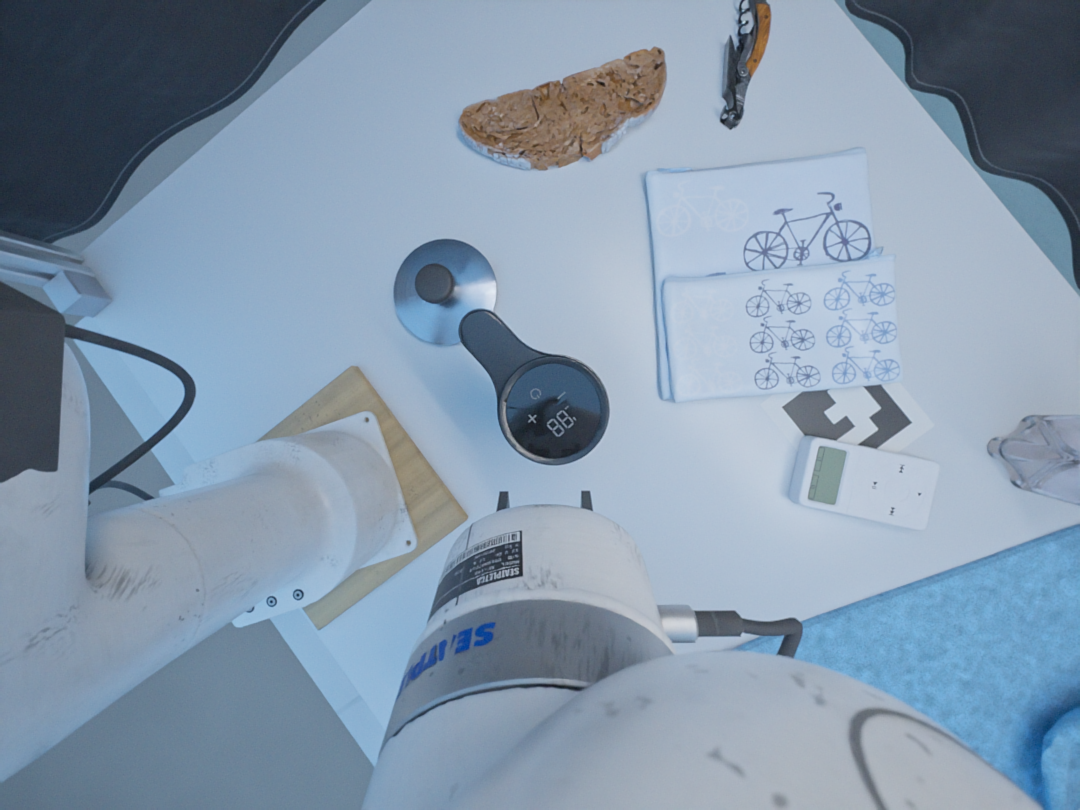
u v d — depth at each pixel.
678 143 0.361
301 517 0.274
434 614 0.125
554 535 0.137
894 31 0.345
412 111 0.378
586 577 0.123
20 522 0.131
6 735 0.132
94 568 0.176
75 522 0.150
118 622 0.165
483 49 0.373
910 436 0.348
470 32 0.374
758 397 0.358
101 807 1.252
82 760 1.255
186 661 1.227
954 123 0.477
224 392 0.394
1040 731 0.339
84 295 0.379
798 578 0.356
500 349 0.254
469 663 0.089
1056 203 0.337
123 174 0.394
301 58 1.186
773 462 0.357
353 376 0.374
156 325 0.399
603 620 0.098
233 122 0.392
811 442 0.338
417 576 0.381
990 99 0.319
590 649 0.090
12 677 0.131
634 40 0.363
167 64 0.338
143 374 0.400
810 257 0.347
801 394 0.355
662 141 0.362
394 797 0.074
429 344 0.379
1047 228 0.470
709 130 0.359
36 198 0.355
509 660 0.087
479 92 0.374
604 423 0.250
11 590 0.130
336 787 1.195
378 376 0.383
